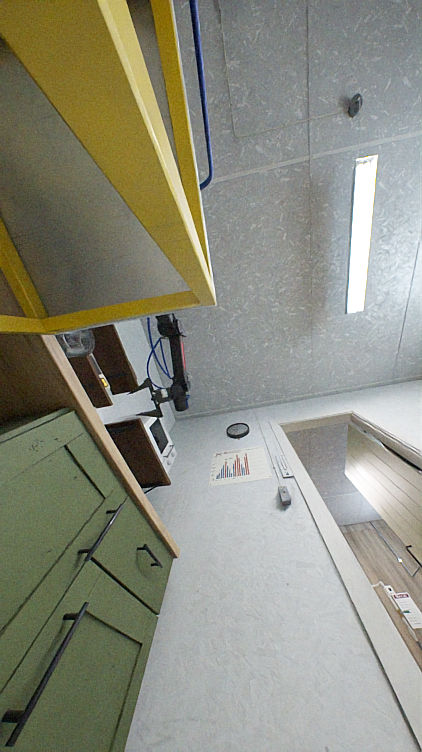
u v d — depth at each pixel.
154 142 0.055
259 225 1.519
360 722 0.368
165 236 0.106
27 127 0.226
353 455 1.809
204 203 1.451
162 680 0.473
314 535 0.770
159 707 0.432
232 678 0.457
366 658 0.445
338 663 0.447
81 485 0.406
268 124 1.247
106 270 0.302
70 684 0.300
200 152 1.314
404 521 1.271
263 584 0.642
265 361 2.063
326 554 0.692
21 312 0.328
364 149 1.301
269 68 1.130
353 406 1.841
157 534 0.664
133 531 0.537
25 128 0.226
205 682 0.458
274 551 0.742
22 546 0.279
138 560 0.532
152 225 0.094
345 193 1.418
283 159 1.331
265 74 1.141
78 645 0.327
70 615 0.308
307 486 1.016
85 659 0.333
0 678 0.221
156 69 0.206
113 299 0.323
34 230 0.275
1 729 0.212
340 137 1.274
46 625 0.282
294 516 0.873
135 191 0.072
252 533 0.834
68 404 0.417
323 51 1.096
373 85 1.158
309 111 1.213
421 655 1.947
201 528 0.907
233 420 2.099
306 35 1.068
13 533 0.271
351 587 0.577
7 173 0.245
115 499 0.493
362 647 0.463
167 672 0.485
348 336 1.936
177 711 0.423
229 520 0.922
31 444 0.316
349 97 1.184
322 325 1.889
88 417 0.436
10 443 0.285
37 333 0.316
